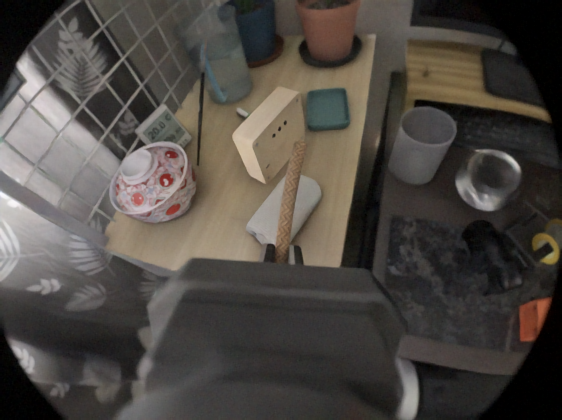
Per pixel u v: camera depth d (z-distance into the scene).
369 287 0.110
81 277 0.412
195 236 0.343
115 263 0.479
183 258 0.331
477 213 0.377
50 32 0.307
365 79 0.425
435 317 0.321
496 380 0.641
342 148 0.364
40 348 0.351
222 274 0.115
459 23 0.347
